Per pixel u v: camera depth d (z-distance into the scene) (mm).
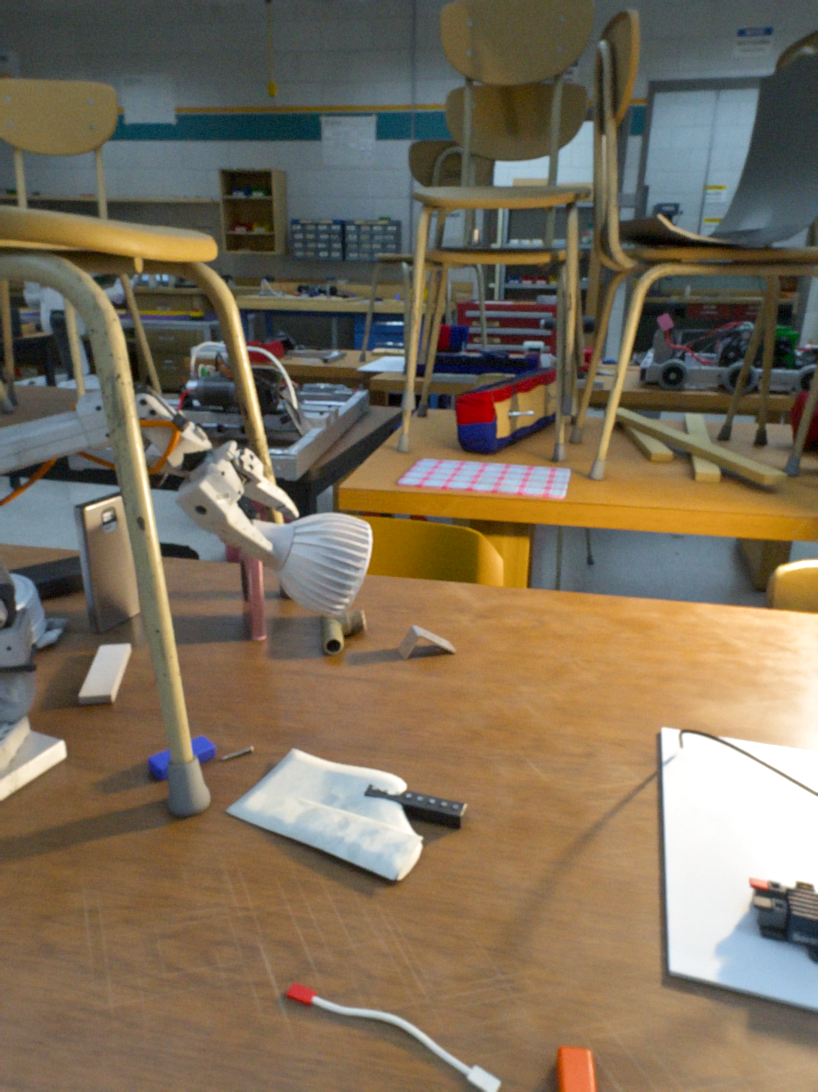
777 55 5579
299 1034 437
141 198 6443
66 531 3491
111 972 473
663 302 7916
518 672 820
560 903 527
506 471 1599
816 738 716
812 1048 437
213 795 626
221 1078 414
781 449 1836
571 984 469
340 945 492
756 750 689
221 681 794
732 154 8010
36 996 459
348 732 711
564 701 767
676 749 688
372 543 1270
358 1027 441
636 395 2689
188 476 658
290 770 652
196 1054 426
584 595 1013
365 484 1503
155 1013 449
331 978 470
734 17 5556
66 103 1997
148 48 6336
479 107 1922
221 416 1758
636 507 1392
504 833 589
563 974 475
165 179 6636
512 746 694
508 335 4561
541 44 1784
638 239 1599
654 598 2883
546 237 1968
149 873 547
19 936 498
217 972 474
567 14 1754
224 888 535
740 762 672
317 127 6281
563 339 1650
